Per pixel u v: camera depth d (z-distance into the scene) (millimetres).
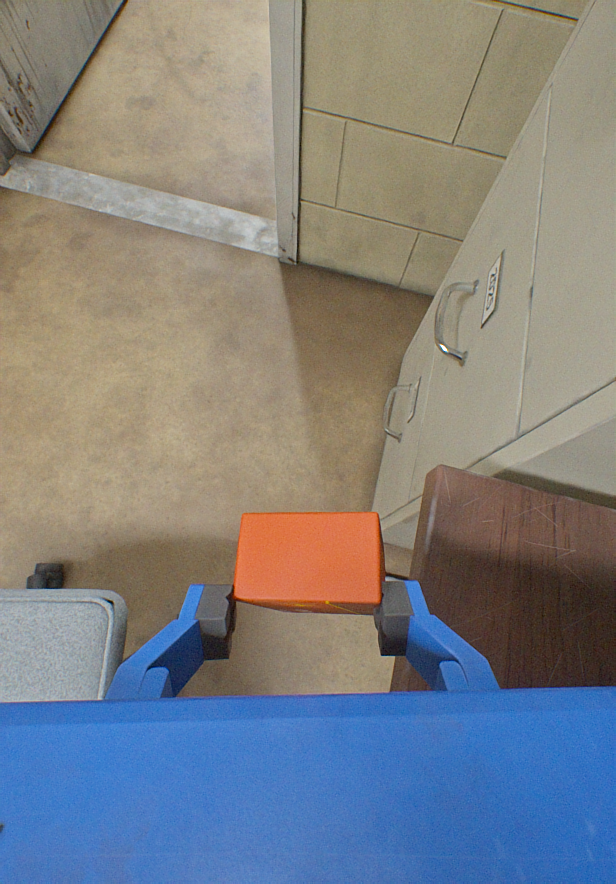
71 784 80
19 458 946
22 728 89
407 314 1138
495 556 217
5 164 1179
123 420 991
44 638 435
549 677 201
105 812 77
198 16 1466
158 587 882
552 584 215
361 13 633
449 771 83
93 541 902
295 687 842
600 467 283
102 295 1092
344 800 79
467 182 836
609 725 92
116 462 959
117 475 949
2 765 83
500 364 399
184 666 126
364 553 139
